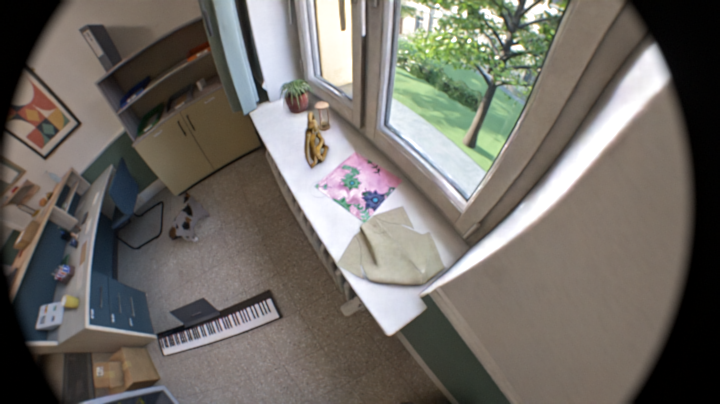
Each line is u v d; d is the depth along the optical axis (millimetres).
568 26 95
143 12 562
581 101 147
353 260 605
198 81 1261
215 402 794
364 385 969
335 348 1120
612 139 54
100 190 969
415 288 553
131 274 1280
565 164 159
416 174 671
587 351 87
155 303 1170
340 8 419
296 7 667
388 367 1033
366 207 700
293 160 825
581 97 143
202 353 1015
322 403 893
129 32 591
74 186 824
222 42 616
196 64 1251
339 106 891
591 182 81
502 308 243
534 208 190
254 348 1095
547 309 154
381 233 642
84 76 512
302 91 890
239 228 1591
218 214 1666
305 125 946
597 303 83
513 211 378
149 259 1395
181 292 1265
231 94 910
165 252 1449
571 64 124
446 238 631
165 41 876
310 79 1006
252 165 1957
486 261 251
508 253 206
